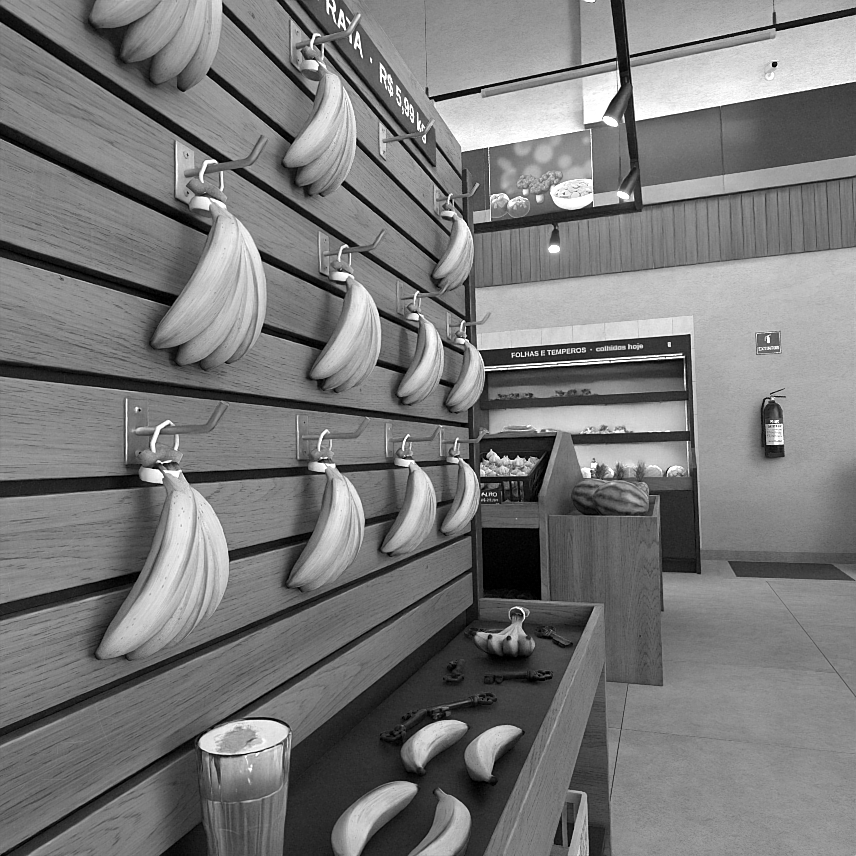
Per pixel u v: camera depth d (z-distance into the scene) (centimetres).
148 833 61.7
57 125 55.0
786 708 253.0
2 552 49.2
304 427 90.5
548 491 301.2
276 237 86.1
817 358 570.1
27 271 51.9
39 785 51.4
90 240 57.8
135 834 60.3
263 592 80.6
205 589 59.4
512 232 658.8
